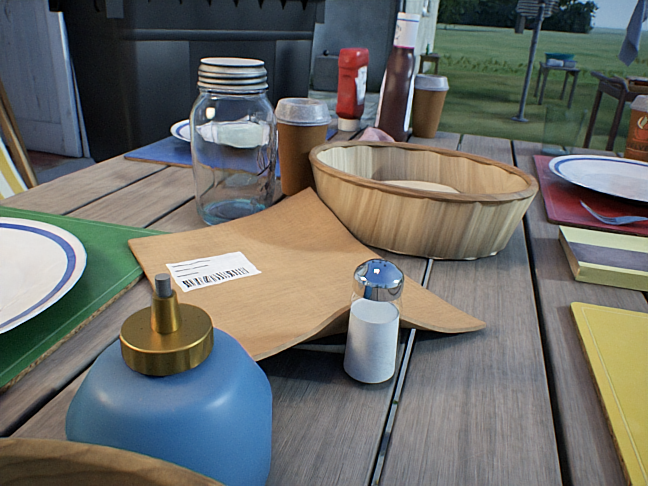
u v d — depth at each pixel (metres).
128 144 2.166
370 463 0.292
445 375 0.367
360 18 6.512
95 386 0.231
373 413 0.328
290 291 0.453
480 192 0.631
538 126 5.270
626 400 0.343
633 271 0.502
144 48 2.013
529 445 0.310
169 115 2.202
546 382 0.367
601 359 0.384
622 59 4.616
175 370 0.228
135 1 1.919
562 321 0.442
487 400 0.345
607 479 0.289
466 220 0.506
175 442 0.218
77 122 3.263
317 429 0.313
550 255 0.567
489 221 0.515
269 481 0.276
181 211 0.625
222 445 0.227
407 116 0.980
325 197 0.582
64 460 0.151
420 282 0.495
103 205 0.629
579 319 0.436
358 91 1.060
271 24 2.414
